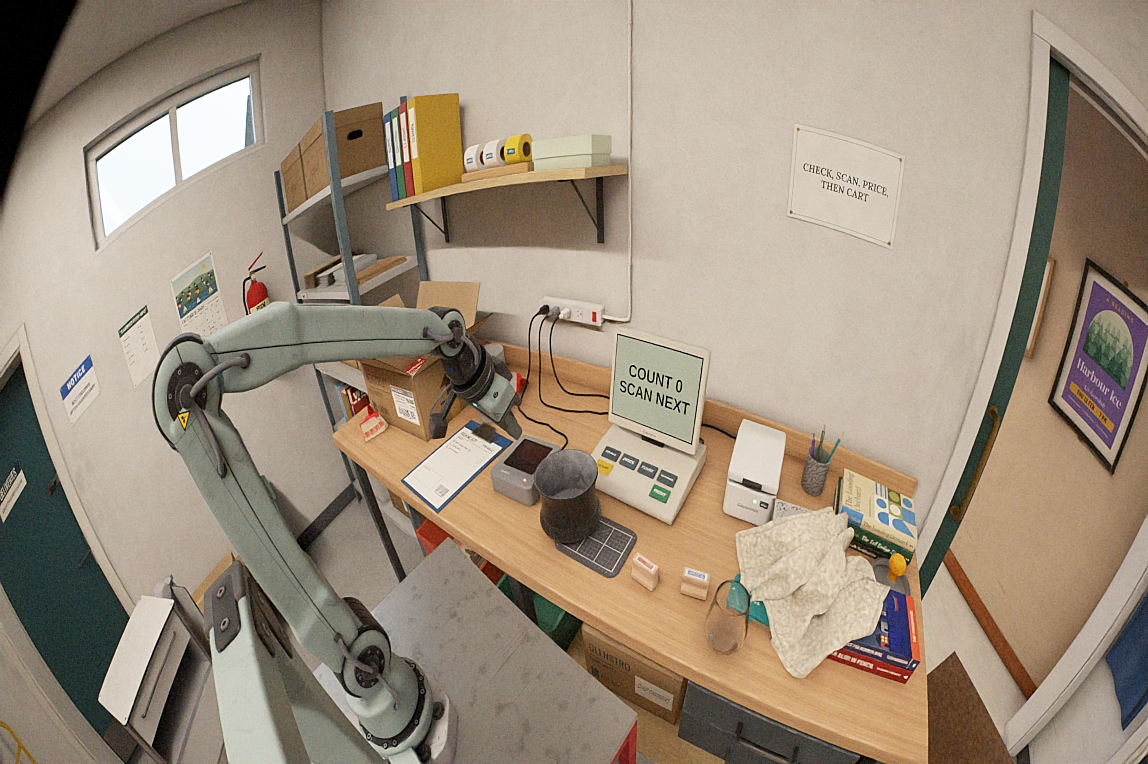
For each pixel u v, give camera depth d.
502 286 1.422
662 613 0.779
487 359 0.522
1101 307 0.695
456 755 0.538
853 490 0.886
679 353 0.933
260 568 0.249
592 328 1.321
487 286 1.458
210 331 1.143
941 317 0.751
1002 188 0.509
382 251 1.686
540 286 1.339
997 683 1.385
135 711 0.381
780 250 0.913
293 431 1.837
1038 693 1.019
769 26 0.636
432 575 0.784
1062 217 0.810
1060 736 0.813
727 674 0.685
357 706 0.409
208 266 1.028
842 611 0.675
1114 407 0.706
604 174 0.887
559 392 1.382
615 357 1.029
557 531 0.846
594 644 1.317
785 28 0.621
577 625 1.586
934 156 0.587
